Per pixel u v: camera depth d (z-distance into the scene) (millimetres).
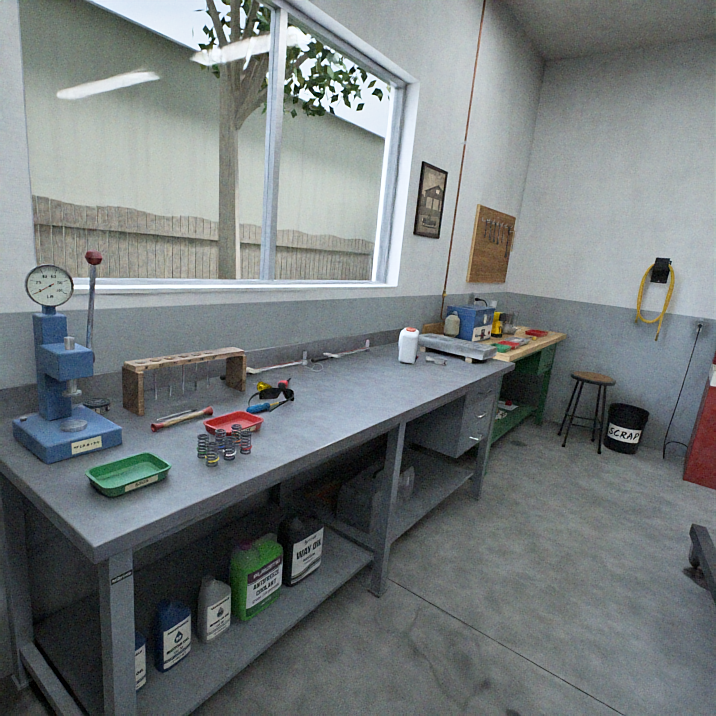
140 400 1408
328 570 1883
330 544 2049
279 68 1951
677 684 1708
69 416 1242
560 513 2828
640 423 3792
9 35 1163
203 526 2041
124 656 995
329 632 1787
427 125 2805
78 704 1428
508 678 1664
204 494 1024
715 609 2123
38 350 1174
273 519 2192
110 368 1554
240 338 1981
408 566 2211
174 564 1831
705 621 2041
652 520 2852
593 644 1854
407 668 1665
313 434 1409
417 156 2790
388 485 1884
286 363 2128
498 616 1952
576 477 3345
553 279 4364
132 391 1419
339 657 1682
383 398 1824
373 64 2425
